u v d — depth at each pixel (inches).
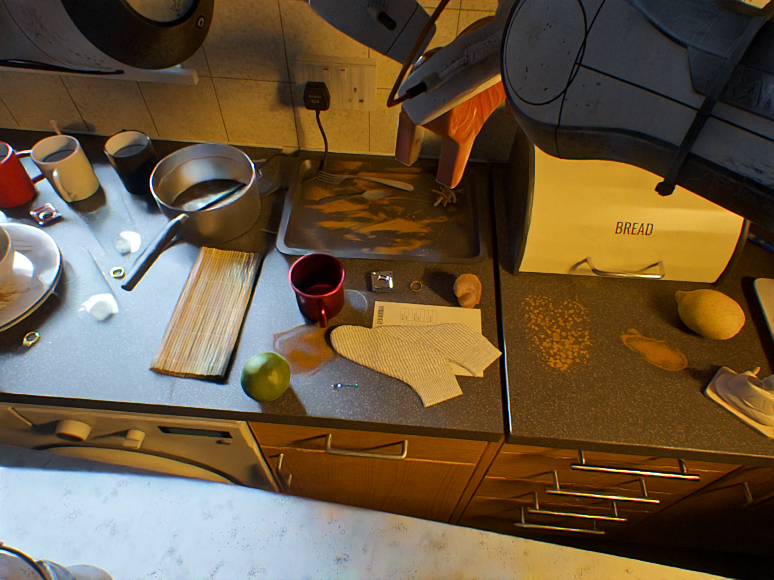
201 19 12.28
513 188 37.14
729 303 31.40
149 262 30.53
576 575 28.50
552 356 32.18
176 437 35.17
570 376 31.38
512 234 36.52
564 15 8.47
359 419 29.47
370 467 38.68
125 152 39.63
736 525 45.37
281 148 43.55
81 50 12.25
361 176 40.62
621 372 31.62
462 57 13.78
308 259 32.73
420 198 40.14
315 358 31.71
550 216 33.34
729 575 57.25
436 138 41.81
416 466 37.64
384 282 35.33
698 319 31.81
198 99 40.67
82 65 13.90
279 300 34.29
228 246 37.01
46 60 14.37
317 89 36.65
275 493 30.71
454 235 37.89
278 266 36.01
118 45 11.57
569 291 35.23
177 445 37.02
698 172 7.60
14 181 37.50
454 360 31.62
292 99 39.97
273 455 38.19
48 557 28.54
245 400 30.02
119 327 32.80
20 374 30.74
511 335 33.03
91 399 29.89
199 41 12.80
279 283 35.13
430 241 37.49
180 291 34.56
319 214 38.89
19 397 30.46
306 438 34.87
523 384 30.99
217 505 30.25
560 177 33.13
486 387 30.82
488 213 39.53
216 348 31.66
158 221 38.32
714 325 31.39
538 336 33.03
